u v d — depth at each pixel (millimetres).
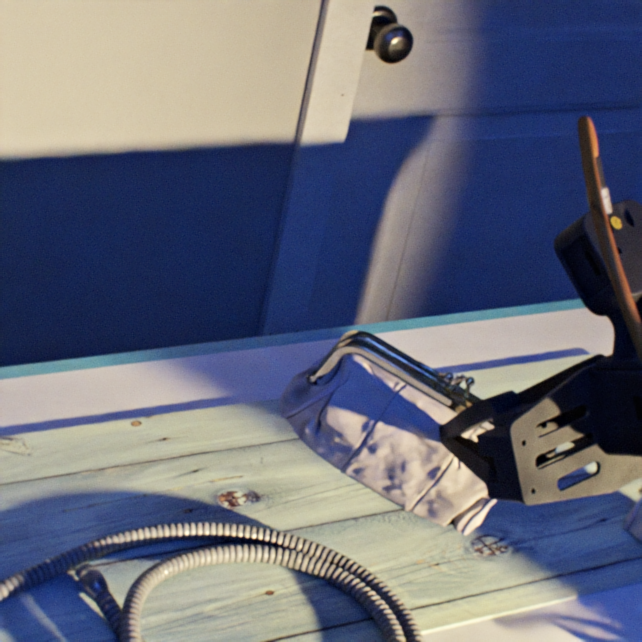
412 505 921
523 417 764
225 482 1246
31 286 1960
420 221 2306
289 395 910
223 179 2001
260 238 2083
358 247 2278
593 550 1259
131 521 1186
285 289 2133
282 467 1276
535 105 2278
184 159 1957
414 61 2133
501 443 765
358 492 1267
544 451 772
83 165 1895
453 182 2292
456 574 1204
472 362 1466
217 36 1877
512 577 1213
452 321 1521
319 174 2047
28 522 1163
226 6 1859
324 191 2067
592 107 2335
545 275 2493
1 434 1249
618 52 2291
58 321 2010
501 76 2217
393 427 886
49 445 1244
